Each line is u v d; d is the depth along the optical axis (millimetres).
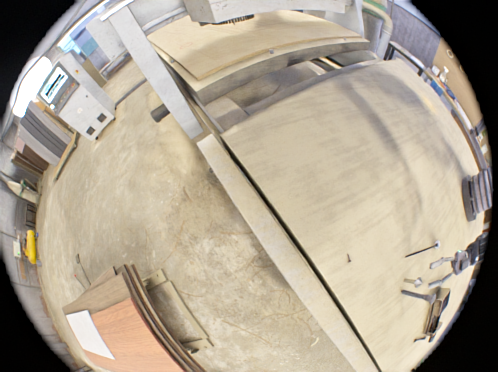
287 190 313
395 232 238
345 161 309
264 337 883
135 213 1391
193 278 1125
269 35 551
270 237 309
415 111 309
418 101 318
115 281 656
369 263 236
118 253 1292
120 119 2007
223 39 596
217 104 549
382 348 131
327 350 720
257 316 959
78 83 1005
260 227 318
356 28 541
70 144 2191
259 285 1041
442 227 186
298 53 519
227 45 555
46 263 1584
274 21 649
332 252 261
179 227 1273
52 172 2589
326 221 282
